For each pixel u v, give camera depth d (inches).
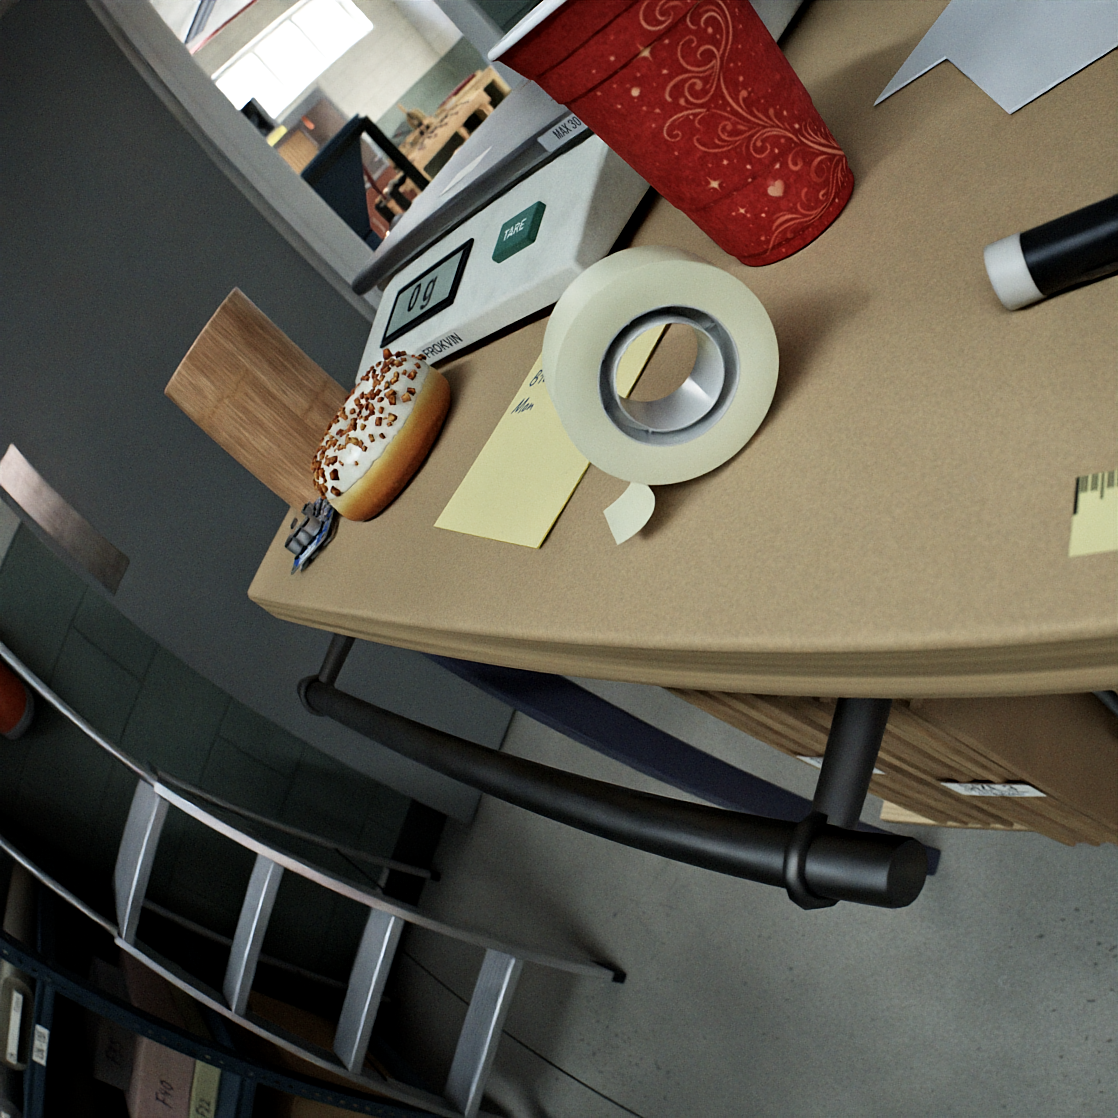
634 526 7.85
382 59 254.23
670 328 10.96
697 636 6.72
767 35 9.22
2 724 26.07
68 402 38.28
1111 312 6.37
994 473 6.02
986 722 17.32
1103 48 9.10
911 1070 27.68
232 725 47.25
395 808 57.08
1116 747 23.94
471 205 16.87
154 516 43.19
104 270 42.30
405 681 57.77
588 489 9.43
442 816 60.14
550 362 7.12
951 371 7.07
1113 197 6.32
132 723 39.17
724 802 27.16
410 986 46.65
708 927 40.46
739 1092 30.22
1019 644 5.04
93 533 38.15
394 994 46.55
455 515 11.16
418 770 55.87
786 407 8.16
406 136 259.78
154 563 42.23
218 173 52.07
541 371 12.73
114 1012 14.81
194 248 49.70
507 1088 35.16
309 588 13.85
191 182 49.79
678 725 54.17
